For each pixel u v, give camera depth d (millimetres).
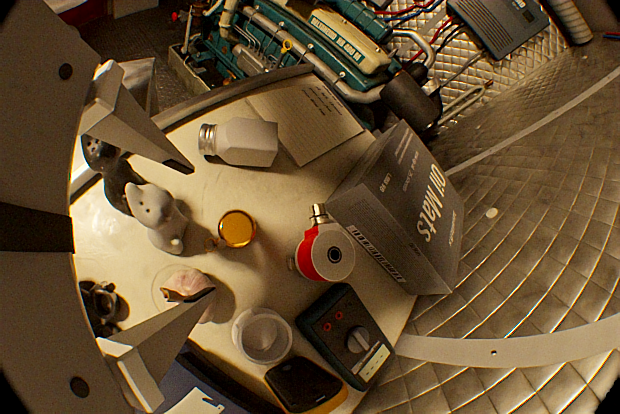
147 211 103
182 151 223
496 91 707
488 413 71
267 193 262
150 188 108
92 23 735
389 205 232
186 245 193
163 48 1146
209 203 221
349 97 692
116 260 145
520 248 218
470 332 196
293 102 335
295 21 629
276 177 277
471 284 265
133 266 154
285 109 320
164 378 89
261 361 152
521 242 223
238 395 133
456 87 860
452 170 633
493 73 660
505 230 275
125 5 866
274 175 276
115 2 723
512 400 61
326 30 630
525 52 447
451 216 315
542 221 200
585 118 141
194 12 648
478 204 399
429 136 1157
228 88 263
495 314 182
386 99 690
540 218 208
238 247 214
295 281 238
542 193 229
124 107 62
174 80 1124
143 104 345
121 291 137
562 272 117
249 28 739
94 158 85
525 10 261
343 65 662
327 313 205
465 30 614
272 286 223
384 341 224
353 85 693
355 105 824
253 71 807
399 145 297
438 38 743
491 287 224
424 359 217
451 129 966
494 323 173
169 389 85
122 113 61
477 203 405
